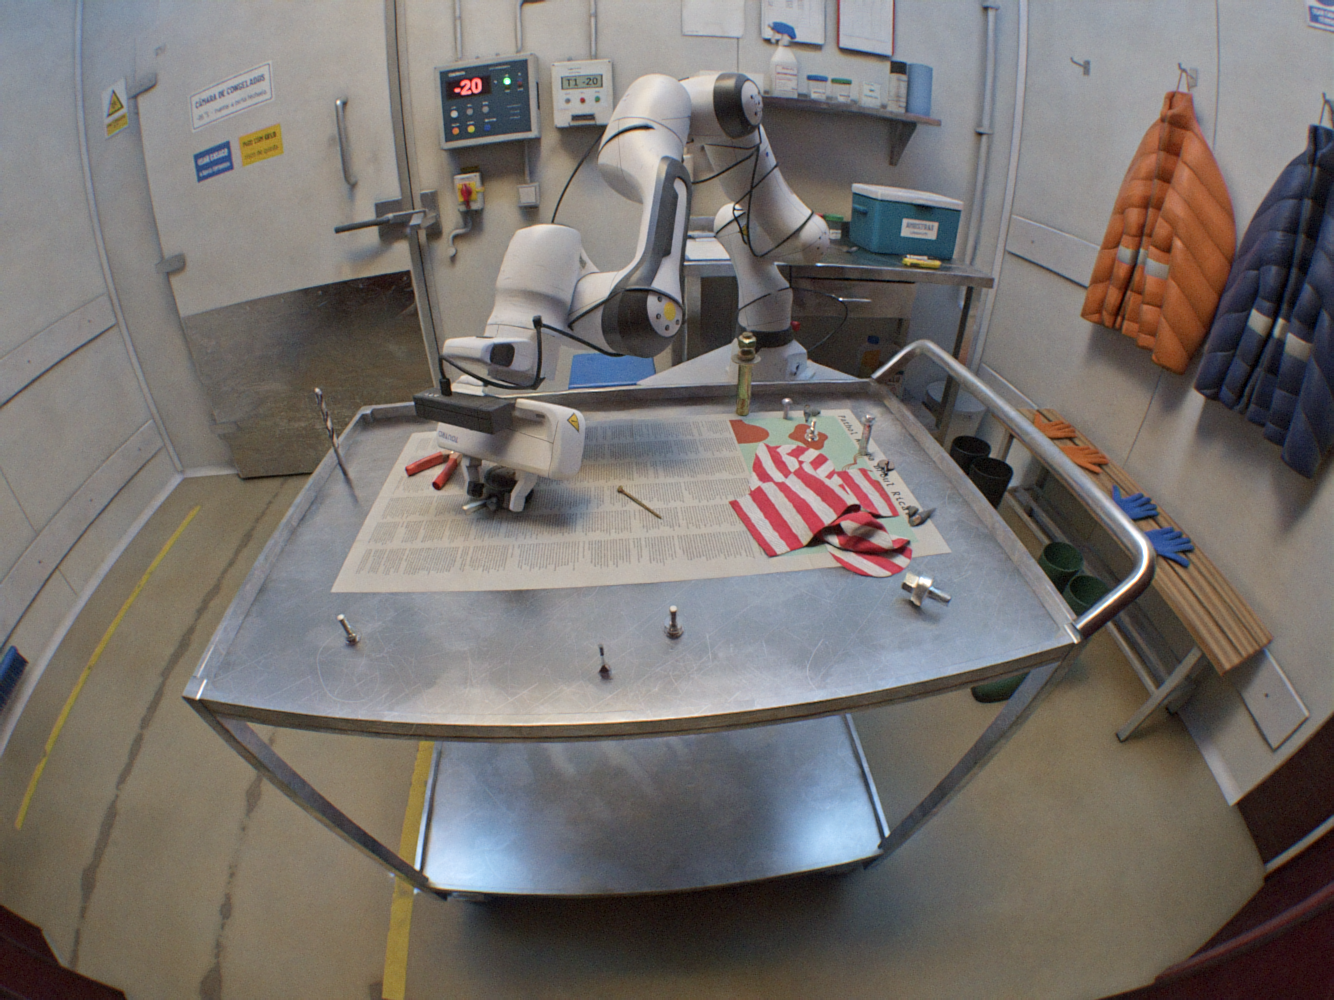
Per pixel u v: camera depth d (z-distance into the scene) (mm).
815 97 1483
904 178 1768
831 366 2003
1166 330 1037
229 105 1245
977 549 525
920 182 1776
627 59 1486
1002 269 1954
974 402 2205
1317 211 461
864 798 850
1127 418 1369
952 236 1589
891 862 915
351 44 1236
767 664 424
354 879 859
